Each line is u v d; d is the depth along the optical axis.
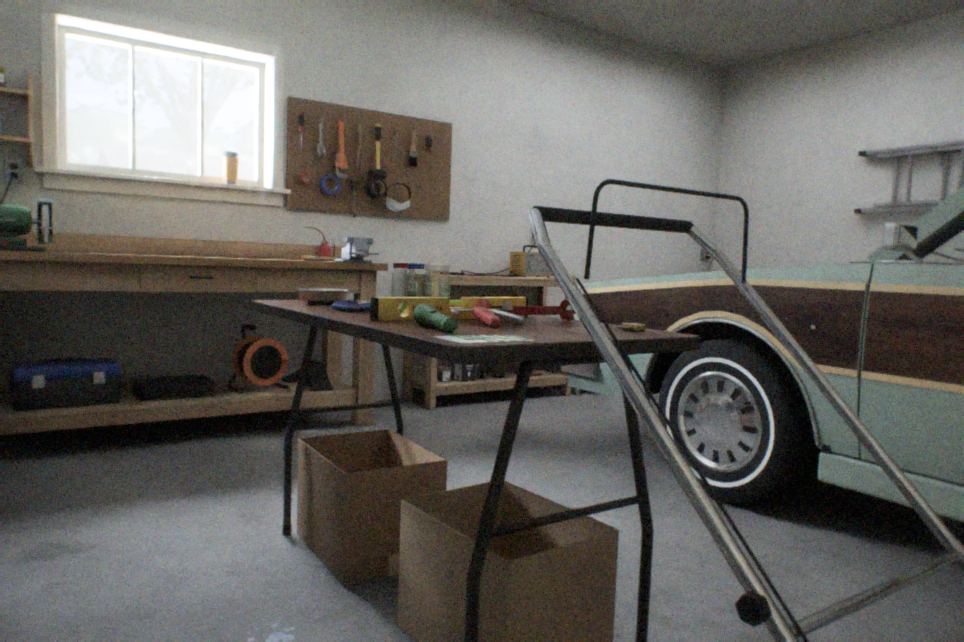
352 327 1.477
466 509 1.770
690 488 0.843
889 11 4.508
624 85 5.266
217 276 3.192
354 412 3.672
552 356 1.228
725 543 0.803
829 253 5.170
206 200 3.667
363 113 4.095
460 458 3.126
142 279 3.019
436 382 4.269
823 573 2.053
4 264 2.740
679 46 5.361
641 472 1.456
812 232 5.277
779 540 2.296
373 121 4.135
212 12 3.612
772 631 0.753
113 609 1.701
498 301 1.739
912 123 4.681
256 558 2.017
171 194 3.565
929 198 4.601
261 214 3.841
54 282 2.839
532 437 3.556
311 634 1.620
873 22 4.712
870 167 4.914
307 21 3.890
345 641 1.596
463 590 1.451
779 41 5.164
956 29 4.455
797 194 5.373
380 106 4.178
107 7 3.349
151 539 2.123
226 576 1.897
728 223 5.894
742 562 0.789
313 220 4.008
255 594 1.802
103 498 2.460
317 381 3.605
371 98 4.141
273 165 3.837
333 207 4.043
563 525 1.649
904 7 4.432
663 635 1.672
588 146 5.119
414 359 4.459
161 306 3.598
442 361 4.578
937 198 4.562
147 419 3.091
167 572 1.908
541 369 4.958
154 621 1.652
